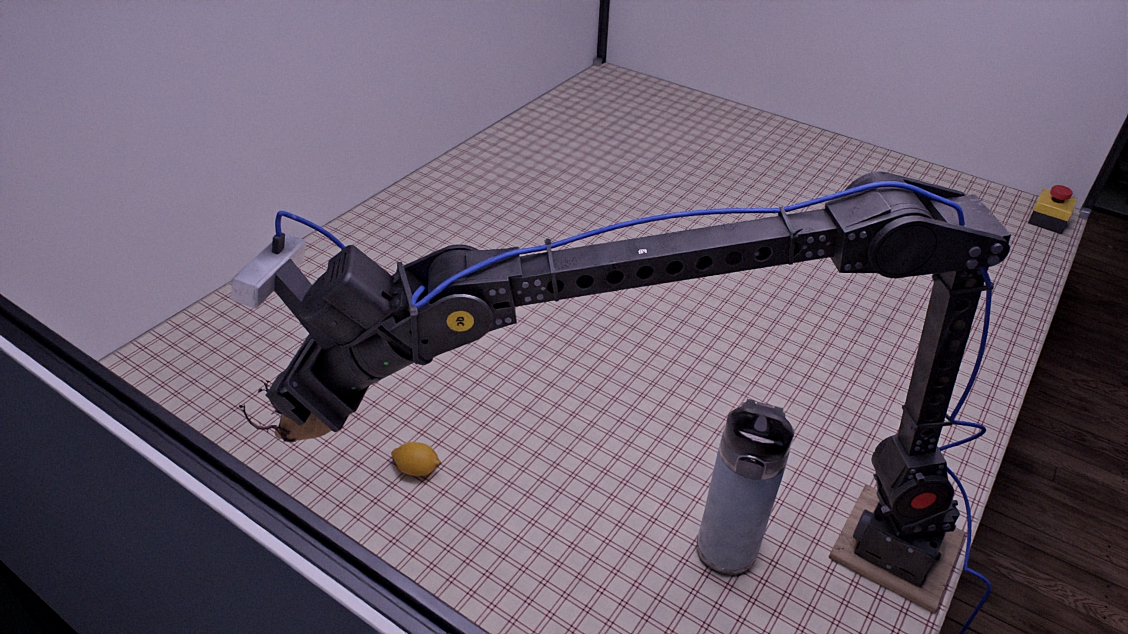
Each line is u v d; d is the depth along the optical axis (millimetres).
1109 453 2443
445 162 1860
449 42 1758
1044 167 1798
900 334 1460
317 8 1436
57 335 471
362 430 1249
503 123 2011
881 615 1043
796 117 2068
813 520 1151
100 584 695
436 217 1691
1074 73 1672
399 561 1080
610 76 2236
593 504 1159
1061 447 2456
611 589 1059
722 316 1482
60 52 1109
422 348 738
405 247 1609
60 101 1134
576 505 1157
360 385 793
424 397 1305
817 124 2046
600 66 2283
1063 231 1731
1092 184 1761
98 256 1272
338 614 361
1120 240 3313
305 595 375
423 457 1157
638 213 1728
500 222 1685
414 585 358
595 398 1316
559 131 1989
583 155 1905
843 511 1164
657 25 2154
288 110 1470
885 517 1064
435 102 1796
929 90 1852
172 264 1391
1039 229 1734
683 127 2026
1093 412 2571
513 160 1877
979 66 1767
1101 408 2585
